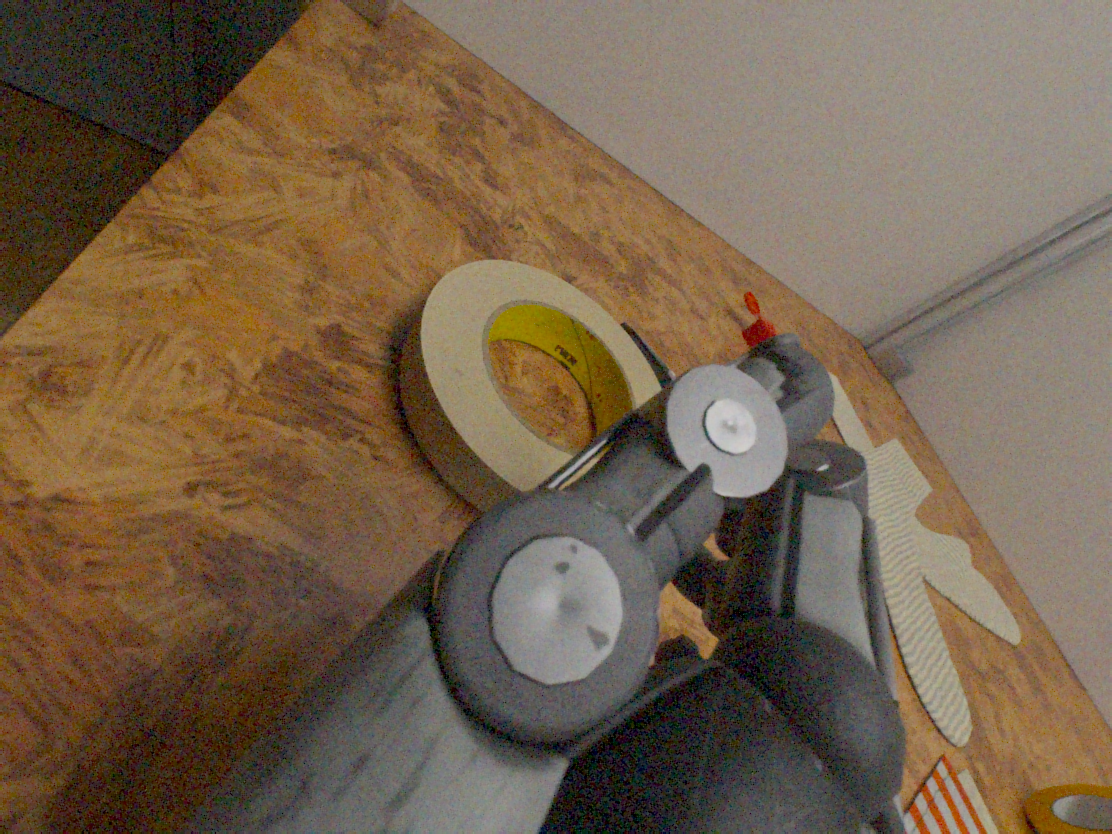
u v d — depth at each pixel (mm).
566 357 228
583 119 435
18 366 107
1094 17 387
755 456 54
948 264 612
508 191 297
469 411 145
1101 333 532
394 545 137
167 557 105
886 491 403
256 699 102
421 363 147
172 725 92
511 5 361
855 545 60
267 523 121
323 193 196
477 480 146
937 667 294
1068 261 568
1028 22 387
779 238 562
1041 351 572
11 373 106
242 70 1161
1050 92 435
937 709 266
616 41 384
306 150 204
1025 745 320
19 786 79
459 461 145
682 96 422
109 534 102
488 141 318
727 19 375
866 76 416
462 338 161
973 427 609
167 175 157
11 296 758
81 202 903
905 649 281
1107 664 462
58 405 108
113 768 85
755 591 51
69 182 909
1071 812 268
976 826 232
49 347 113
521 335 217
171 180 157
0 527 93
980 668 343
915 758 236
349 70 260
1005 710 331
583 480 54
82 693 88
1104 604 475
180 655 98
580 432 214
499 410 153
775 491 67
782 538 56
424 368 145
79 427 108
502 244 259
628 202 425
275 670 106
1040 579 518
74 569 96
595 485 52
